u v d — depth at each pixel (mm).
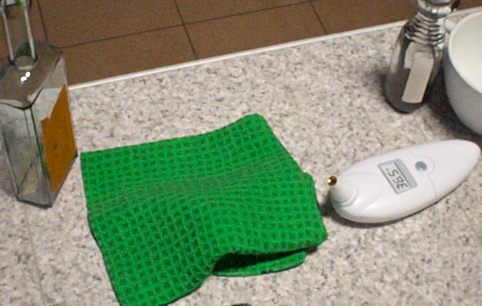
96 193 617
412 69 636
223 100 678
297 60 707
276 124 667
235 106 675
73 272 582
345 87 693
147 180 621
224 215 567
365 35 729
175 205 582
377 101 687
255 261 592
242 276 588
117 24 1941
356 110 680
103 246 590
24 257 586
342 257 602
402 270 598
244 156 634
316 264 597
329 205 626
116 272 578
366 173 613
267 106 677
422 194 612
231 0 2007
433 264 602
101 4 1975
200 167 632
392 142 664
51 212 608
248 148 636
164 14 1968
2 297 567
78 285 576
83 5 1970
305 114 675
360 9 2016
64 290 574
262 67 701
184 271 567
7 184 620
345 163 649
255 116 648
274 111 674
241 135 642
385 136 667
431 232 618
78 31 1922
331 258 601
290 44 717
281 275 590
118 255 585
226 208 572
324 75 700
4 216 604
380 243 610
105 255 587
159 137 653
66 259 587
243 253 562
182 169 630
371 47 721
